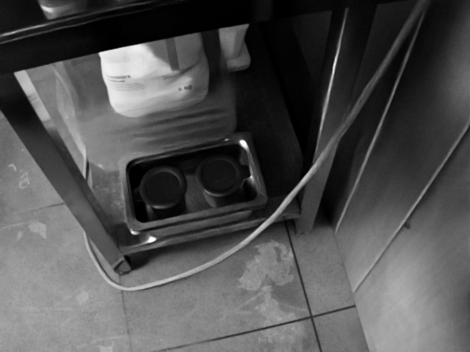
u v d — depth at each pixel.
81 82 1.108
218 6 0.515
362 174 0.972
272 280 1.222
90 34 0.508
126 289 1.209
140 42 0.536
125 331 1.174
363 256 1.065
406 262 0.830
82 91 1.135
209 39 1.083
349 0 0.545
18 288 1.221
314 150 0.897
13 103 0.607
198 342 1.162
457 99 0.574
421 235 0.751
